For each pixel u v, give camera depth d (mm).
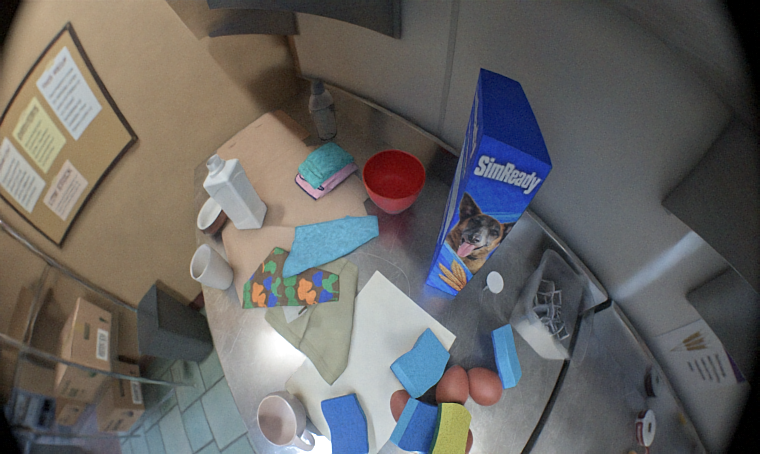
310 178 535
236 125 874
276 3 197
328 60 663
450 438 176
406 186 497
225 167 355
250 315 374
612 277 219
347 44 533
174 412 756
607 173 179
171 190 726
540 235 335
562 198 283
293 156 636
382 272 413
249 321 367
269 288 400
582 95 166
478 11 224
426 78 414
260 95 883
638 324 163
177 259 917
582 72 148
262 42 709
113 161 380
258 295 393
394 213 483
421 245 438
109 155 352
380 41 438
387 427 261
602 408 168
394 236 455
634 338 156
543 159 120
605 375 203
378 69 513
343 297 373
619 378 181
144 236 664
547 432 195
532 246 366
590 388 205
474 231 219
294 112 830
